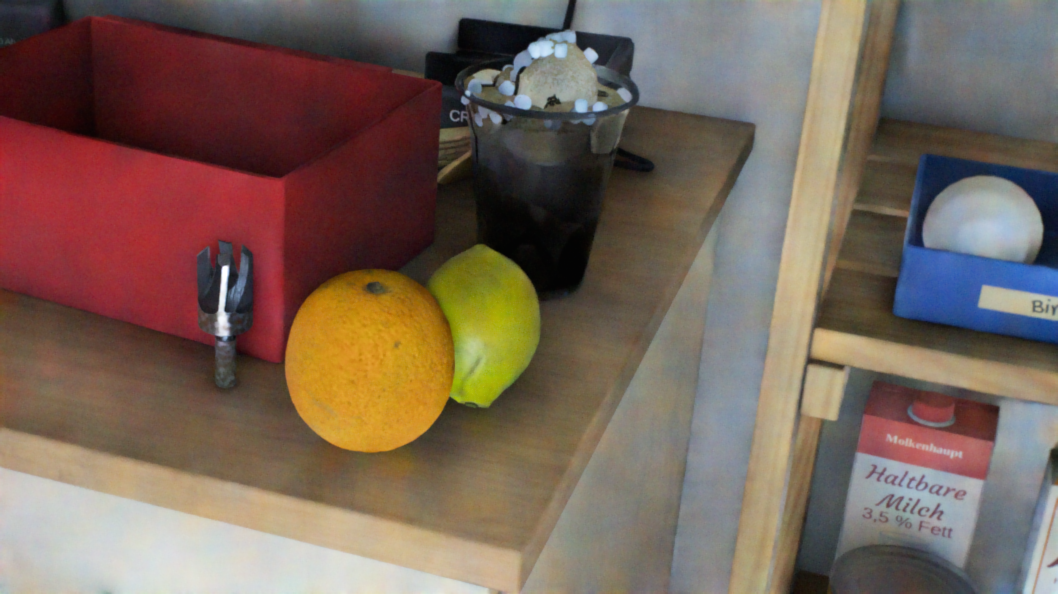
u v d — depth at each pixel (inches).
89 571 29.79
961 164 36.24
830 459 49.40
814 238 30.57
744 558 33.95
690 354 46.27
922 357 31.04
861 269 34.60
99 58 38.68
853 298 32.93
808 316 31.26
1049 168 40.64
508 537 25.85
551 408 29.78
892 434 44.63
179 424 28.64
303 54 46.02
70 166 31.22
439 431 28.83
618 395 31.42
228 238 30.17
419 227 35.49
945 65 43.47
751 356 48.92
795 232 30.66
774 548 34.26
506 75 33.28
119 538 29.19
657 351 39.81
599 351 31.99
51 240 32.18
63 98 38.09
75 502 29.21
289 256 30.12
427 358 26.59
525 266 33.51
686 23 45.46
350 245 32.45
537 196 32.57
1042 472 47.21
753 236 47.34
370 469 27.55
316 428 27.30
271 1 49.66
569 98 31.89
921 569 42.69
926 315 31.94
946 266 31.40
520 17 47.09
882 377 47.73
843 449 49.12
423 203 35.38
